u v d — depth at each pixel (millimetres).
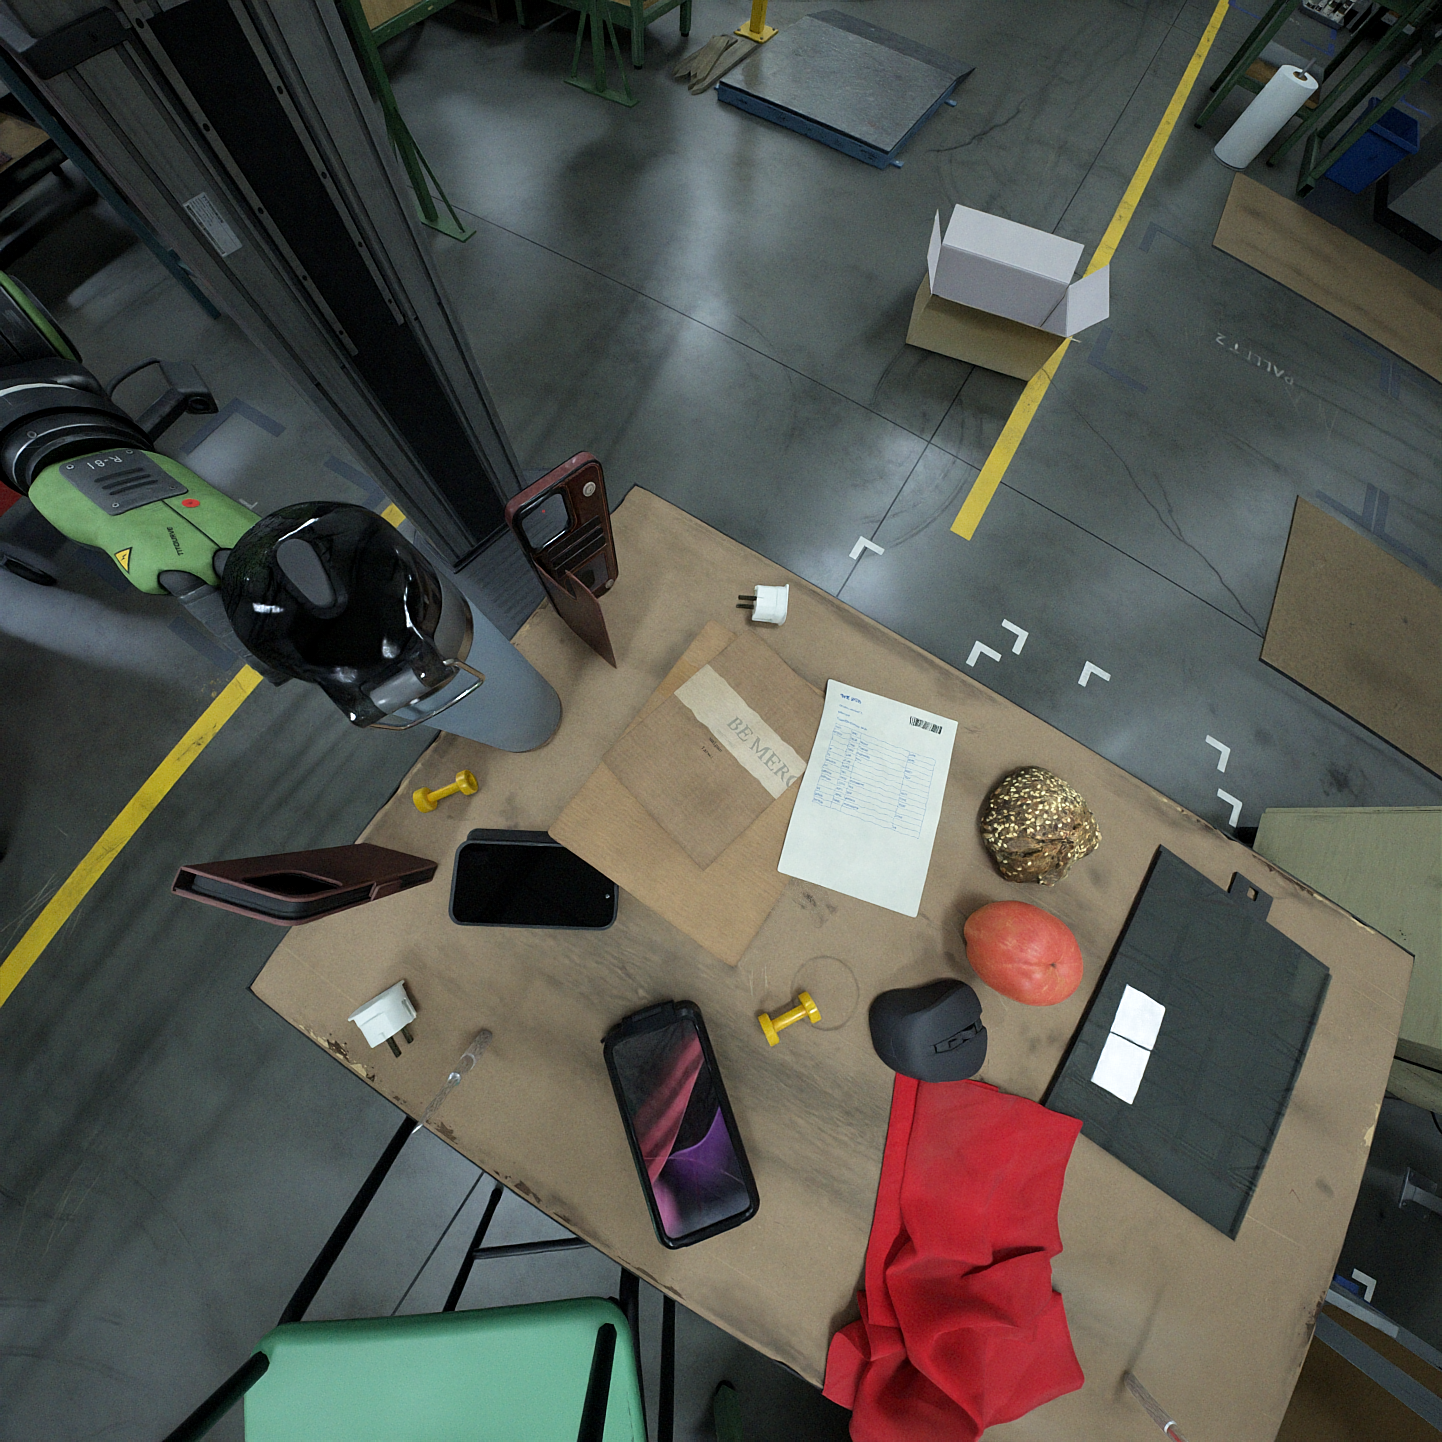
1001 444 1392
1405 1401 315
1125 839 400
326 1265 422
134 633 1128
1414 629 1319
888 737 408
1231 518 1379
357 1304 836
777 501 1302
